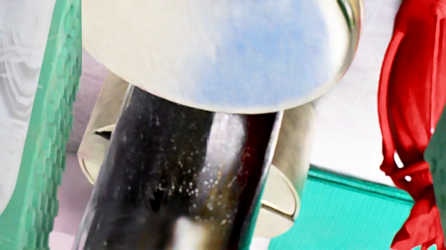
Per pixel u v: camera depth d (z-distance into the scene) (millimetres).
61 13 123
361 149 441
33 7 122
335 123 430
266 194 411
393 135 338
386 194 465
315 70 166
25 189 100
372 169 453
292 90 174
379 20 360
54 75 116
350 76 397
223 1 159
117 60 186
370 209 475
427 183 313
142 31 174
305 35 159
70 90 133
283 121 401
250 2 157
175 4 164
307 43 160
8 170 102
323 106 422
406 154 331
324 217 498
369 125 422
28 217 99
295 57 165
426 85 312
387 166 333
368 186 464
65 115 131
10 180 101
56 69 118
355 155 448
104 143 416
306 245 536
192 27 168
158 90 190
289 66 168
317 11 153
